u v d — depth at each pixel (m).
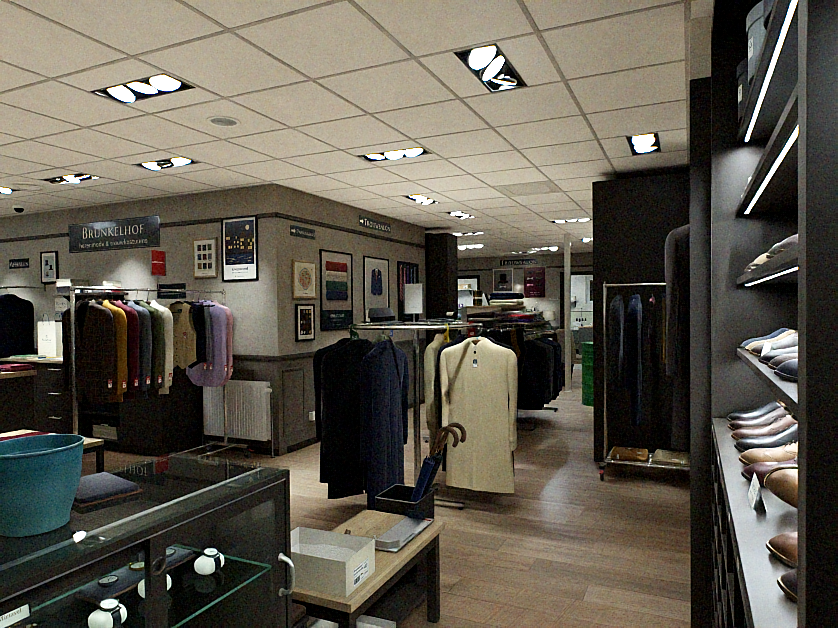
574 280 17.411
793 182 1.709
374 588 2.034
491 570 3.094
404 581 2.683
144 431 5.561
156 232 6.176
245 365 5.704
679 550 3.322
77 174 5.079
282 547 1.567
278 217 5.544
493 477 3.896
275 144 4.214
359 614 1.987
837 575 0.432
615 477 4.751
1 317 6.656
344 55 2.746
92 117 3.588
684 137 4.141
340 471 3.782
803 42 0.444
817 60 0.431
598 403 5.219
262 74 2.958
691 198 2.442
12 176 5.116
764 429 1.854
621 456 4.680
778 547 1.027
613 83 3.125
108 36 2.532
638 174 5.292
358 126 3.816
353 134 3.990
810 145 0.433
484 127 3.864
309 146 4.274
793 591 0.883
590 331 14.647
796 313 2.218
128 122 3.688
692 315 2.450
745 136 2.183
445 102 3.387
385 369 3.659
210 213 5.856
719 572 1.764
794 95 1.025
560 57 2.791
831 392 0.431
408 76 3.002
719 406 2.335
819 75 0.430
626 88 3.198
